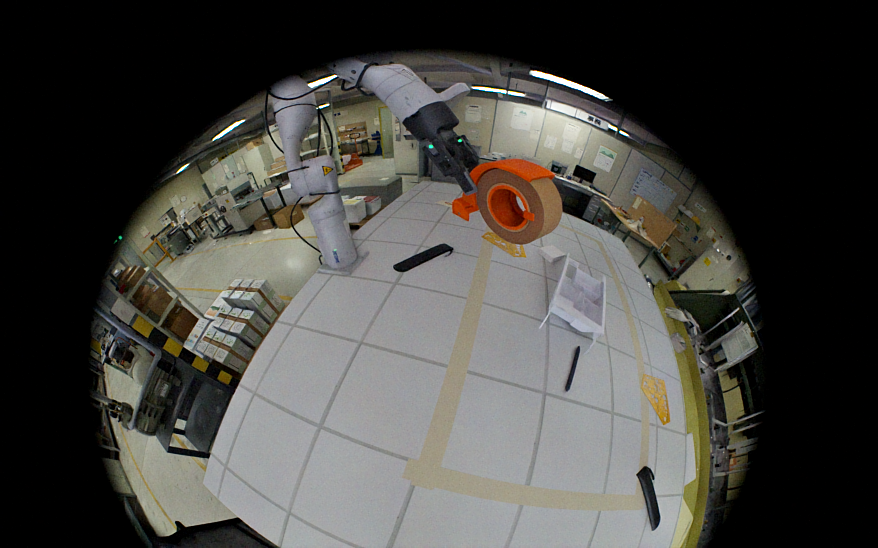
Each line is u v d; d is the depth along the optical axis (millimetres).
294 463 337
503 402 396
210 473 301
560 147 1950
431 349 444
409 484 332
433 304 497
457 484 332
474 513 309
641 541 229
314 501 308
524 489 324
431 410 390
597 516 284
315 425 371
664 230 1105
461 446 361
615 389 406
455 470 343
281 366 424
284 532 272
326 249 479
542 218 202
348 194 2240
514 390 407
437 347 446
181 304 1703
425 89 104
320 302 503
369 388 406
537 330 471
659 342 478
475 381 415
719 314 513
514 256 596
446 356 437
